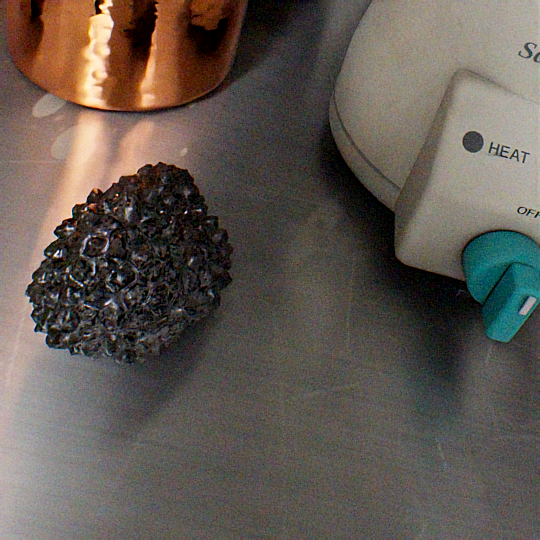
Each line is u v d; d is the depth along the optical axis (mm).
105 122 216
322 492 131
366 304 181
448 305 191
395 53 198
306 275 183
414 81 191
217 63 237
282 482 130
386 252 203
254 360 153
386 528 129
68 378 135
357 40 227
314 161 235
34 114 208
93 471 121
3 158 186
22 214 170
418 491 138
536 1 167
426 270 184
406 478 139
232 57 253
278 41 316
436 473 143
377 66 206
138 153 207
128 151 206
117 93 212
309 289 179
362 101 211
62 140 201
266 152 230
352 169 218
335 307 176
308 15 358
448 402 160
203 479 126
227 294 168
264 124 246
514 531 137
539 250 171
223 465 130
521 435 159
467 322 187
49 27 198
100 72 206
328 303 177
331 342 165
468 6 178
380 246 205
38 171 186
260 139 236
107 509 116
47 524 111
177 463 127
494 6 173
